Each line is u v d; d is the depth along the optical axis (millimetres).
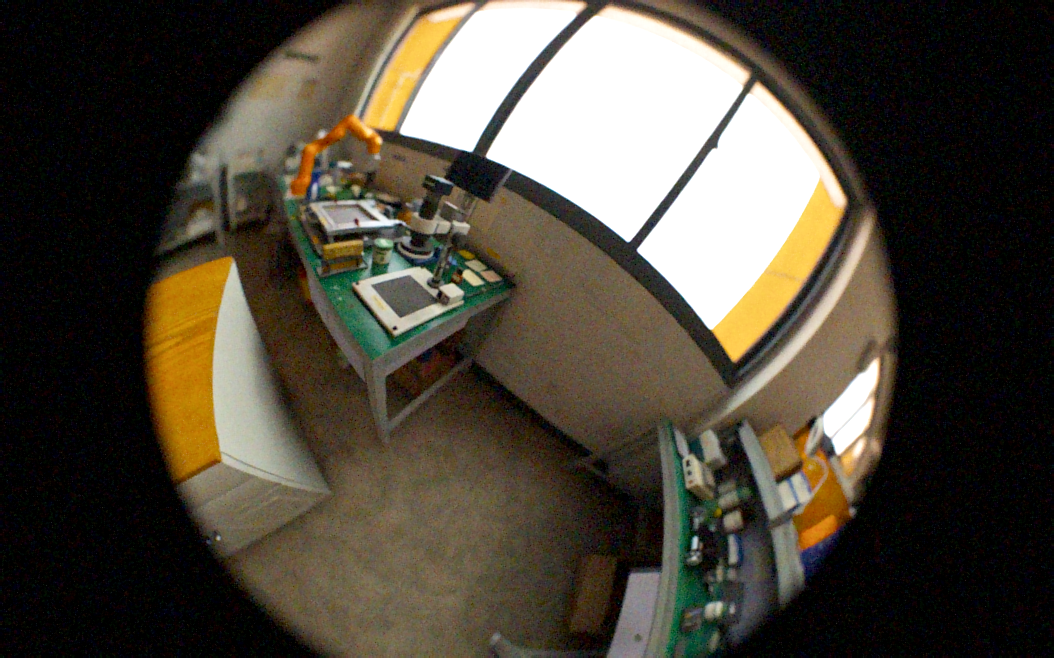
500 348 1225
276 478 166
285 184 486
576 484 1151
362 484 579
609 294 842
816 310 291
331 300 363
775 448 371
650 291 756
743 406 610
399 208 977
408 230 823
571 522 916
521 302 1039
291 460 288
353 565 291
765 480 301
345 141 998
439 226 406
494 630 279
